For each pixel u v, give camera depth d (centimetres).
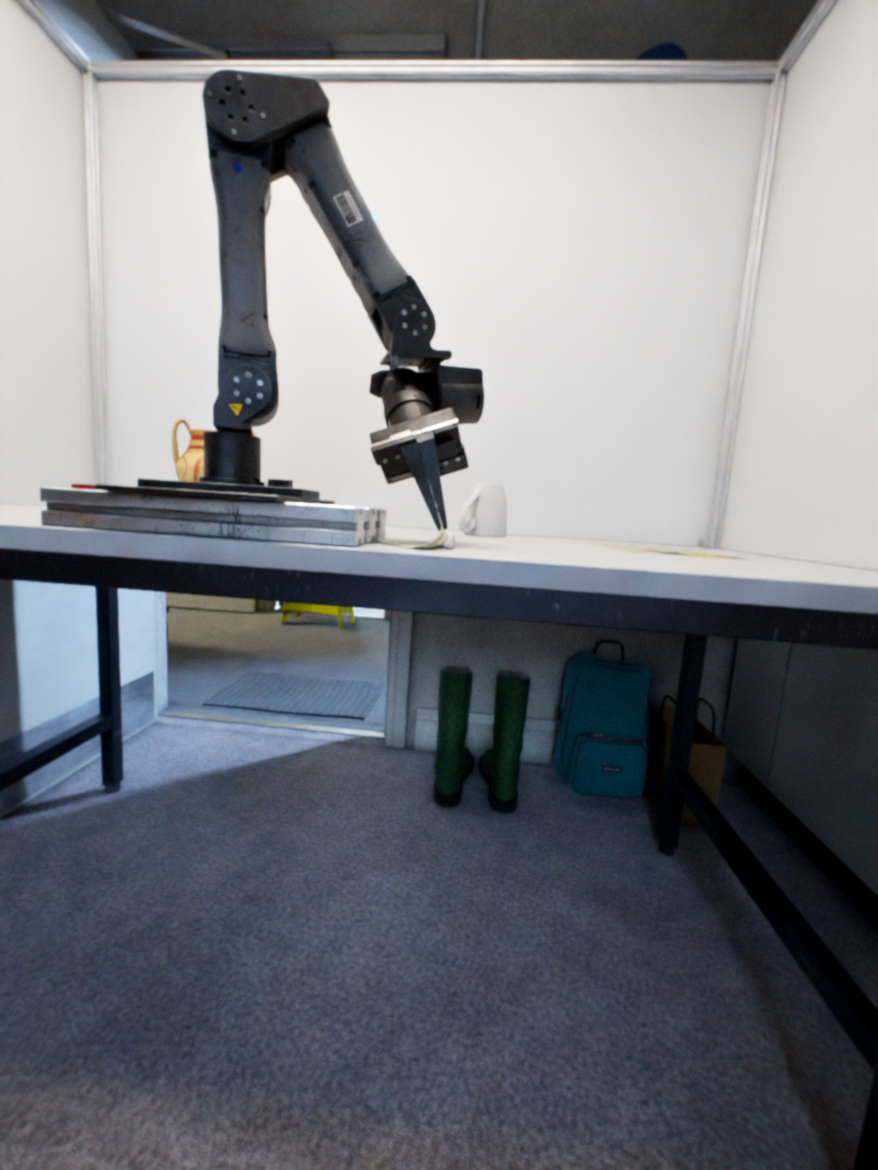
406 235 108.7
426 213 107.8
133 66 107.1
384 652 270.4
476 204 106.7
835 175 80.7
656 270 105.6
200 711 181.1
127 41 141.1
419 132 105.7
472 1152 61.0
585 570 46.6
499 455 113.4
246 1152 59.6
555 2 132.3
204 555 49.4
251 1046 71.2
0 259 93.3
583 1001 81.1
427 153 106.2
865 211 73.4
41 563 52.1
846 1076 72.3
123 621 150.0
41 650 122.4
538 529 114.9
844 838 101.2
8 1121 61.0
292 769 145.8
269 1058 69.8
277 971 82.8
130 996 77.1
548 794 141.4
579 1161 60.8
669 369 108.0
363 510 51.7
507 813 131.0
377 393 63.4
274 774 142.5
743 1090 69.7
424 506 116.3
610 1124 64.7
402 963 85.7
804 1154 62.9
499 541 79.8
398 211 108.2
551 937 93.1
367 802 131.9
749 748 137.8
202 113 108.7
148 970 81.5
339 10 137.0
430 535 84.8
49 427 106.4
